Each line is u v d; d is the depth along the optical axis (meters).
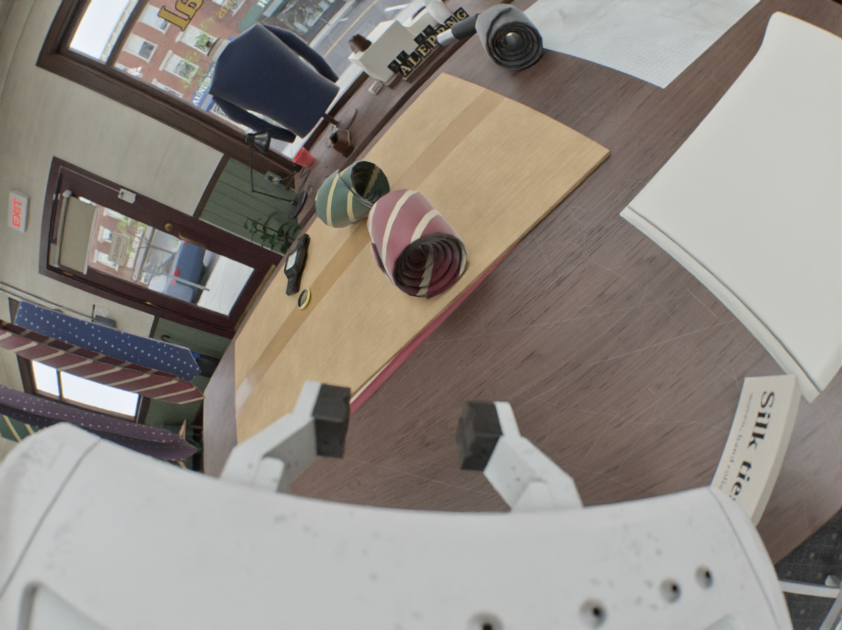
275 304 0.546
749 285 0.131
